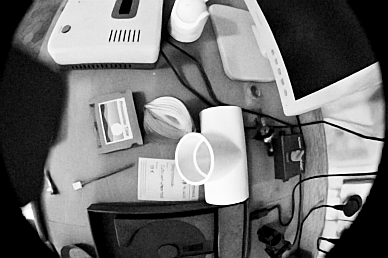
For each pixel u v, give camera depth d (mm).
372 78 108
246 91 349
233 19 376
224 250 227
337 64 159
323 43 174
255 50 366
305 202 320
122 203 239
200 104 315
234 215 247
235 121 248
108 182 242
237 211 250
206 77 331
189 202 268
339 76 160
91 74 274
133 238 194
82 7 227
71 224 200
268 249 258
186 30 299
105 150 238
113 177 247
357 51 123
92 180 232
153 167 267
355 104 233
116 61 260
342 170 256
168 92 304
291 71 248
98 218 213
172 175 272
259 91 352
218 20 360
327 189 274
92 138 252
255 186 305
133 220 198
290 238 296
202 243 218
